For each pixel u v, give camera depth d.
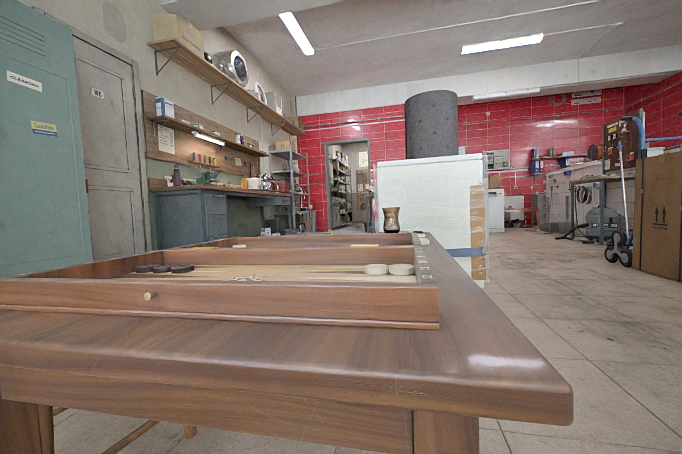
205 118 3.738
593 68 5.548
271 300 0.248
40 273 0.359
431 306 0.219
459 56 5.328
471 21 4.323
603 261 2.651
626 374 0.943
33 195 1.624
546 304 1.613
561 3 4.014
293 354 0.193
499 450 0.674
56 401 0.297
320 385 0.178
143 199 2.795
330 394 0.176
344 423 0.229
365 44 4.807
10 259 1.522
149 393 0.270
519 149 7.239
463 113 7.473
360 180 11.745
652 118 5.942
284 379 0.183
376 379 0.170
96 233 2.375
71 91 1.824
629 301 1.603
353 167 11.798
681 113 2.354
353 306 0.232
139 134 2.775
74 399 0.291
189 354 0.201
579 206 4.773
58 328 0.259
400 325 0.225
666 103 5.616
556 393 0.149
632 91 6.437
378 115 6.480
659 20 4.499
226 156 4.123
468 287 0.331
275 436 0.243
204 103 3.764
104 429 0.797
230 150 4.252
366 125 6.551
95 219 2.371
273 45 4.721
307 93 6.701
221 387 0.194
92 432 0.788
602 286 1.898
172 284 0.269
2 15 1.521
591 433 0.712
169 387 0.264
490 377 0.159
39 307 0.308
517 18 4.300
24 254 1.578
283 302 0.245
